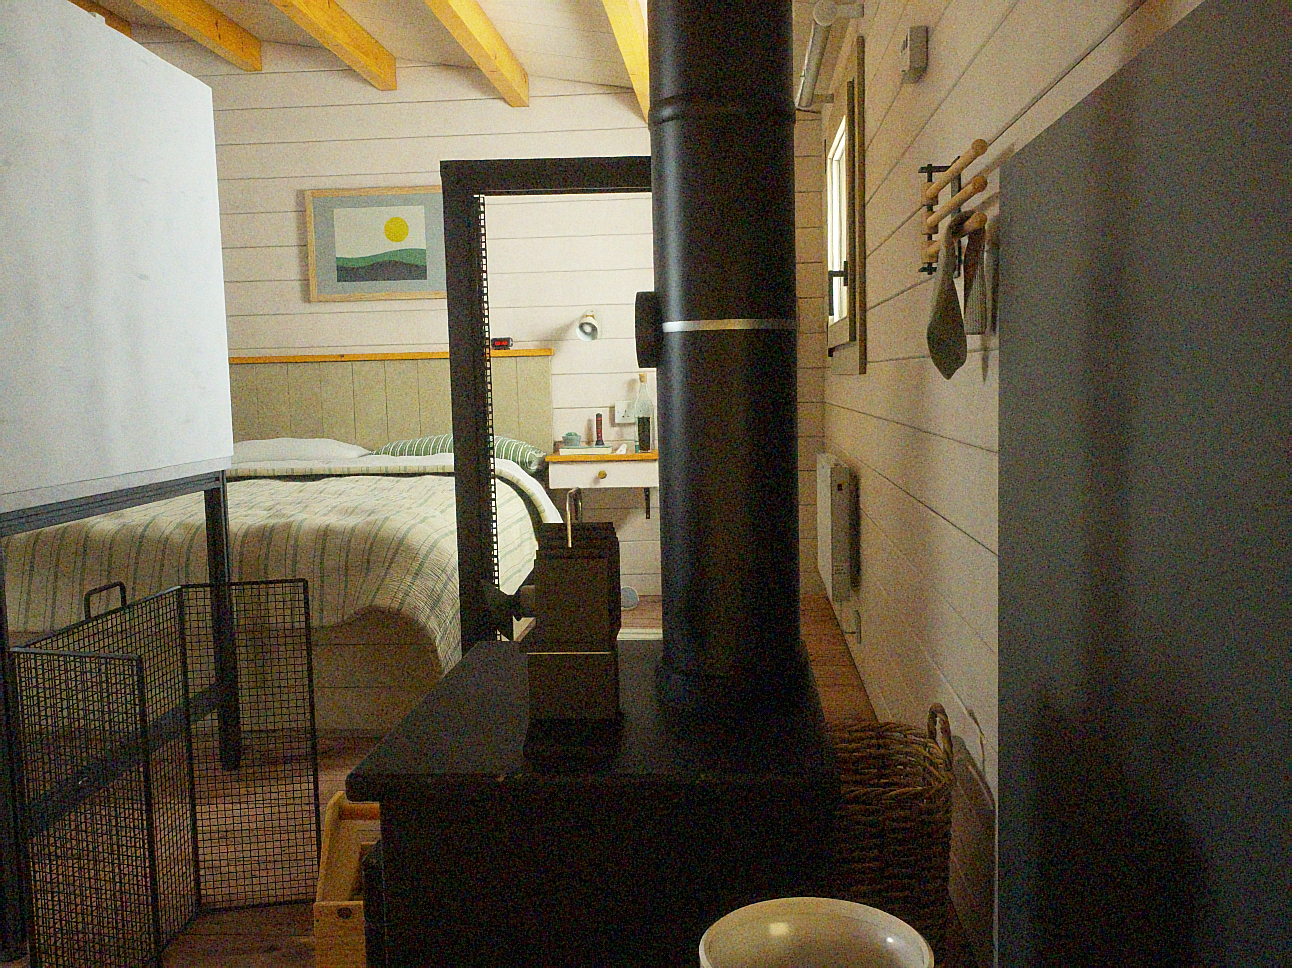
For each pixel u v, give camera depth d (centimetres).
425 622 286.3
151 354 235.4
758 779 83.7
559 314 483.5
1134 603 95.7
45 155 198.7
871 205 300.5
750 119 95.3
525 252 482.3
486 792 85.3
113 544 301.3
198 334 259.0
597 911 86.7
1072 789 114.9
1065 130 113.3
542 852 86.6
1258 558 72.7
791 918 46.6
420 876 87.6
